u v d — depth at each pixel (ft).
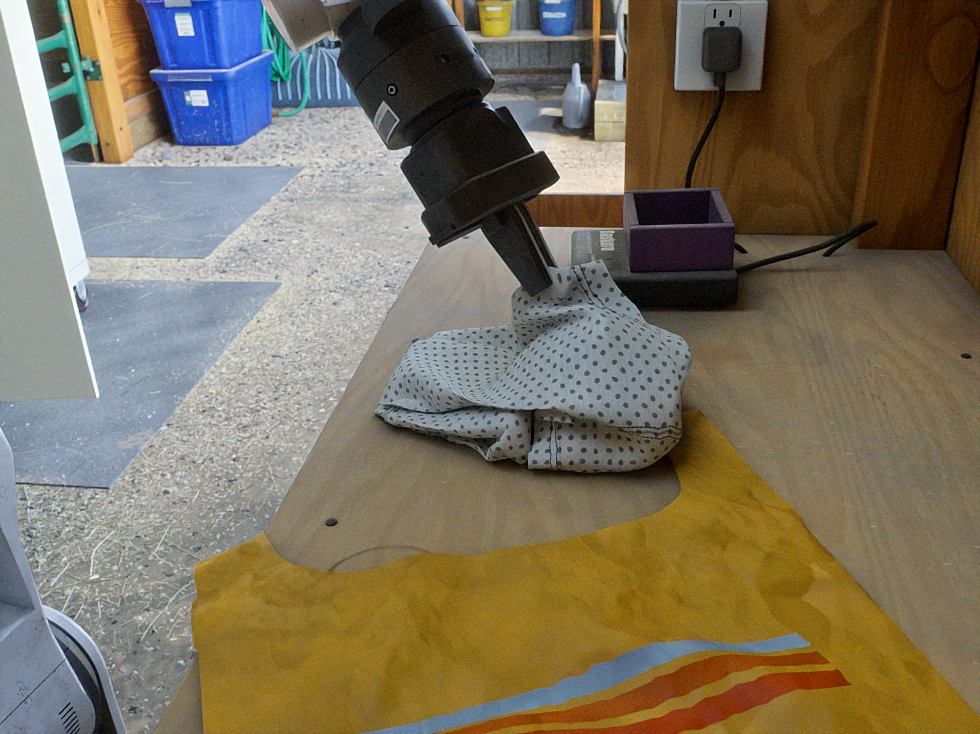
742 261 3.193
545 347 2.161
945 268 3.081
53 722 2.470
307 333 9.521
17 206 6.633
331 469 2.170
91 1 14.441
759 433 2.240
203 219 12.796
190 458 7.554
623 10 16.450
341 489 2.099
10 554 2.364
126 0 15.926
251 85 16.416
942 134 3.050
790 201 3.340
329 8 2.083
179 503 7.010
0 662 2.339
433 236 2.080
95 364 9.062
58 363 7.188
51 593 6.161
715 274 2.798
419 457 2.202
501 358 2.468
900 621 1.674
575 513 1.991
